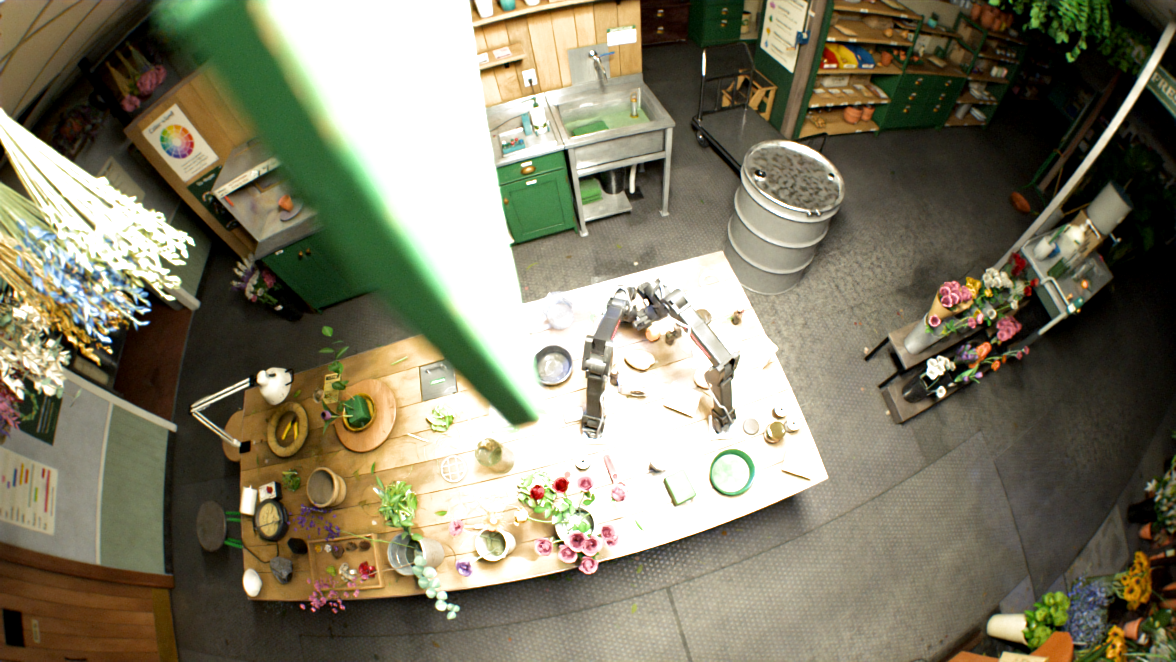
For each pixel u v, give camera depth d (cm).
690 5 411.6
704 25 426.9
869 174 329.8
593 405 136.7
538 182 261.2
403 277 8.2
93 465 157.7
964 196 311.9
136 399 285.7
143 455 215.2
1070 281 163.1
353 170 5.7
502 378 13.6
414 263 7.9
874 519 197.8
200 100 167.8
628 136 250.4
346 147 5.3
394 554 121.6
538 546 112.3
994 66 287.2
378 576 128.6
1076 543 146.5
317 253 250.1
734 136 319.1
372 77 6.1
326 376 175.7
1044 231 270.5
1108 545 132.2
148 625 149.5
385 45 7.1
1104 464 165.2
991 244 281.6
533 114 232.2
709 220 313.4
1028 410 207.0
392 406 162.2
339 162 5.5
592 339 124.2
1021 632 112.4
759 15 450.0
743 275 274.4
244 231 268.5
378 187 6.2
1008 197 309.4
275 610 193.2
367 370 175.5
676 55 450.2
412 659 182.0
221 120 187.1
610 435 153.4
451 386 168.5
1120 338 210.2
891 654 154.7
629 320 155.9
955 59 299.7
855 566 186.7
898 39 254.9
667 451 137.1
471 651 185.1
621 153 261.4
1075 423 190.2
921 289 267.4
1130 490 143.8
